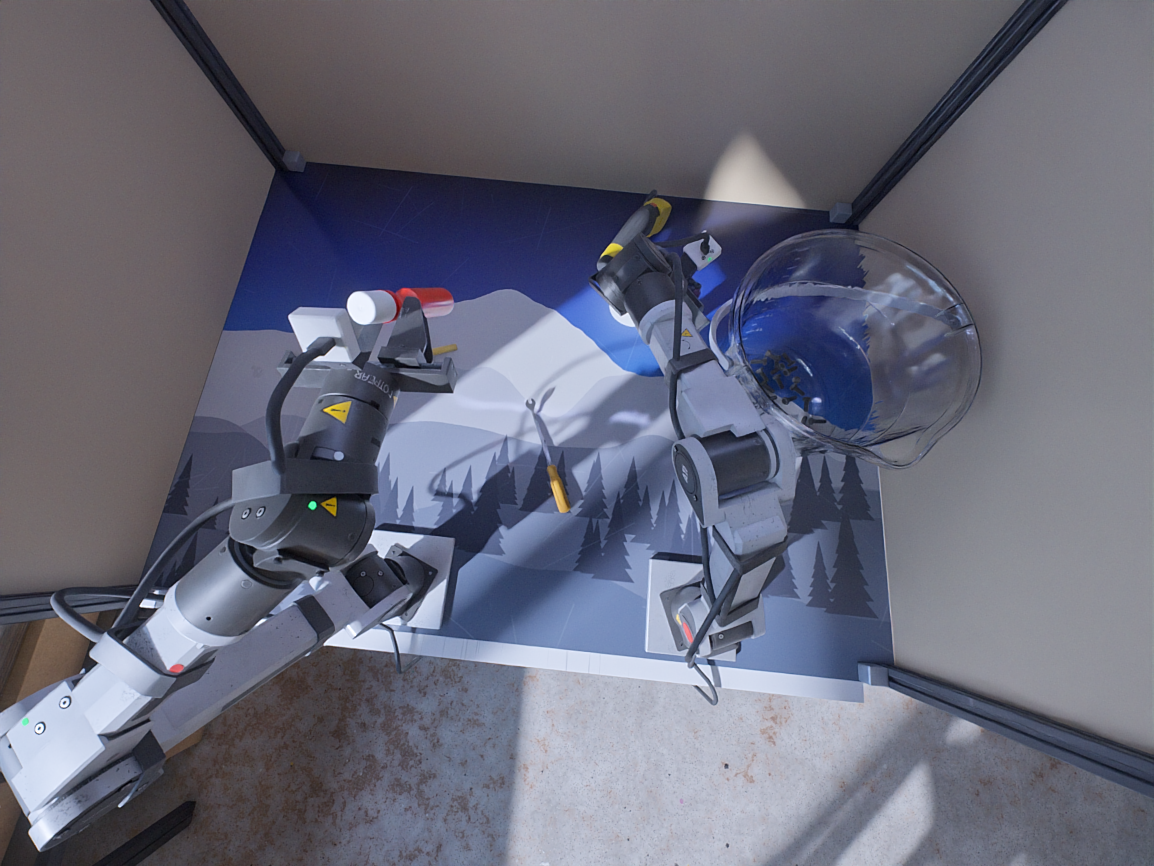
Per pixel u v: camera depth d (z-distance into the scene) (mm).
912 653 656
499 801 1360
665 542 731
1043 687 480
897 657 684
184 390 750
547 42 655
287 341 814
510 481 753
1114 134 467
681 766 1390
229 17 666
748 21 604
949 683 592
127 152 620
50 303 548
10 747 294
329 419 319
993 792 1383
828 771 1392
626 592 710
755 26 609
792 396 785
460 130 811
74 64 548
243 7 651
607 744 1403
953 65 630
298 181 904
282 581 300
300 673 1443
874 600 712
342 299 837
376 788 1364
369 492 323
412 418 779
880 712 1436
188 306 741
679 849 1335
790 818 1359
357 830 1336
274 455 257
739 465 378
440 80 725
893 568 710
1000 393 562
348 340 313
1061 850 1347
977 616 563
